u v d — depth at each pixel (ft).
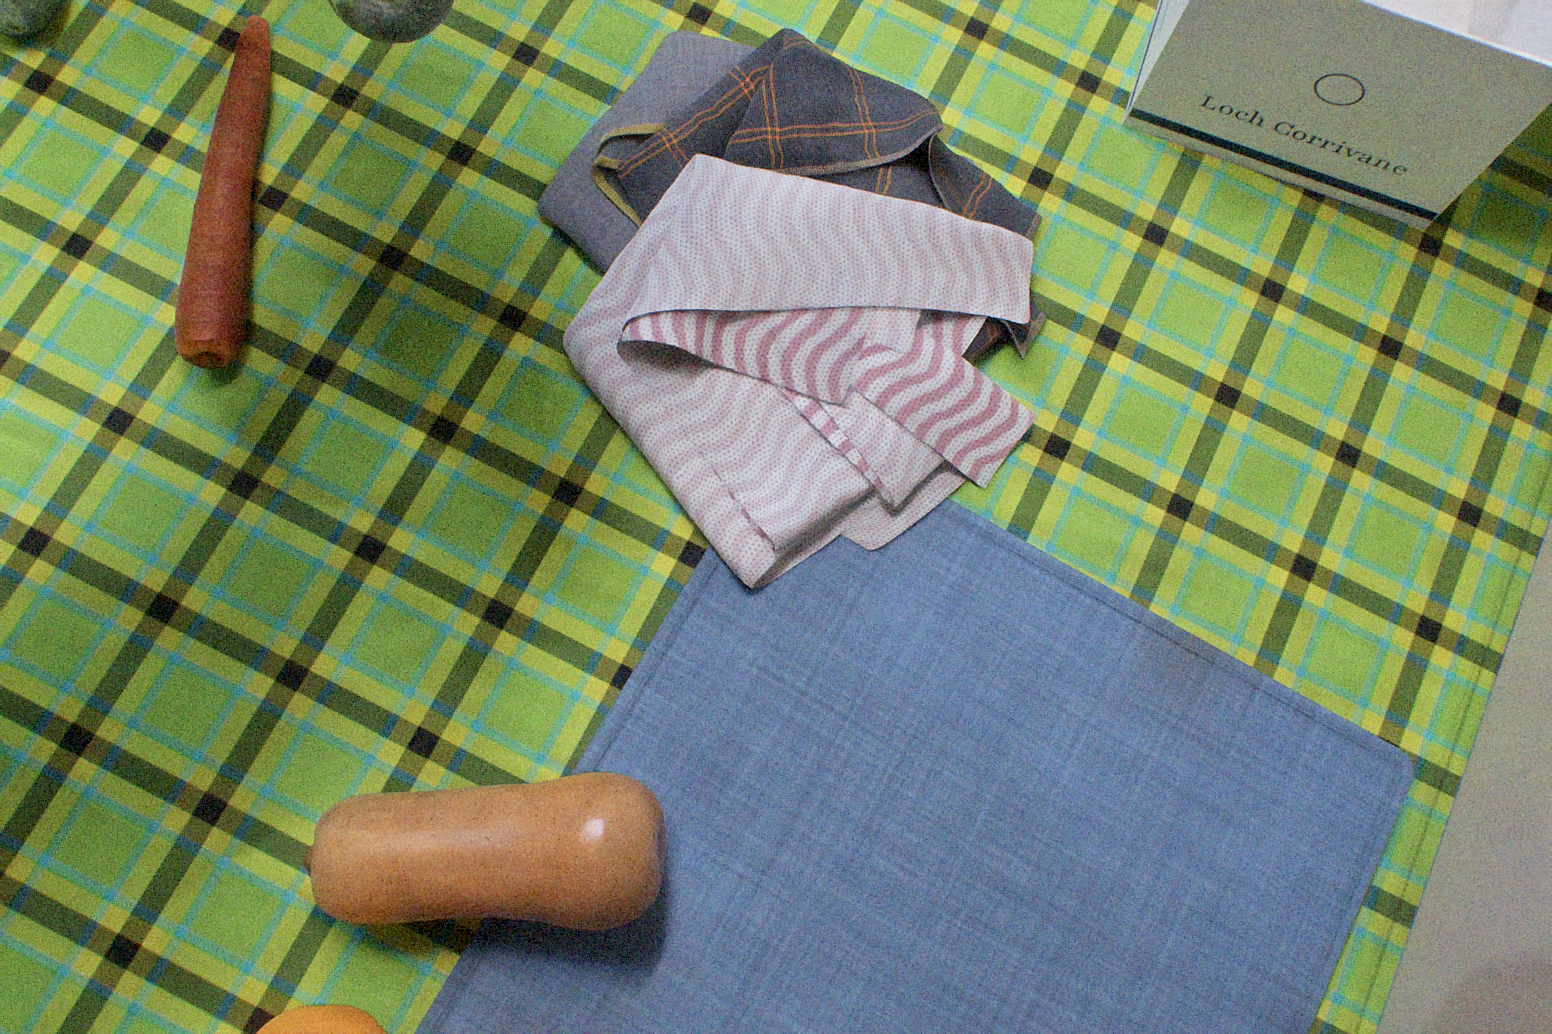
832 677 2.123
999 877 2.062
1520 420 2.354
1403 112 2.212
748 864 2.036
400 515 2.143
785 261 2.166
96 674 2.039
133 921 1.951
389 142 2.314
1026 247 2.264
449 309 2.242
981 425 2.221
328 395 2.185
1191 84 2.304
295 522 2.126
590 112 2.361
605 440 2.204
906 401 2.180
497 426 2.195
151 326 2.191
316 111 2.318
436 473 2.166
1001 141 2.415
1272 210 2.424
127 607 2.069
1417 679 2.212
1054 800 2.101
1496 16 2.429
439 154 2.315
